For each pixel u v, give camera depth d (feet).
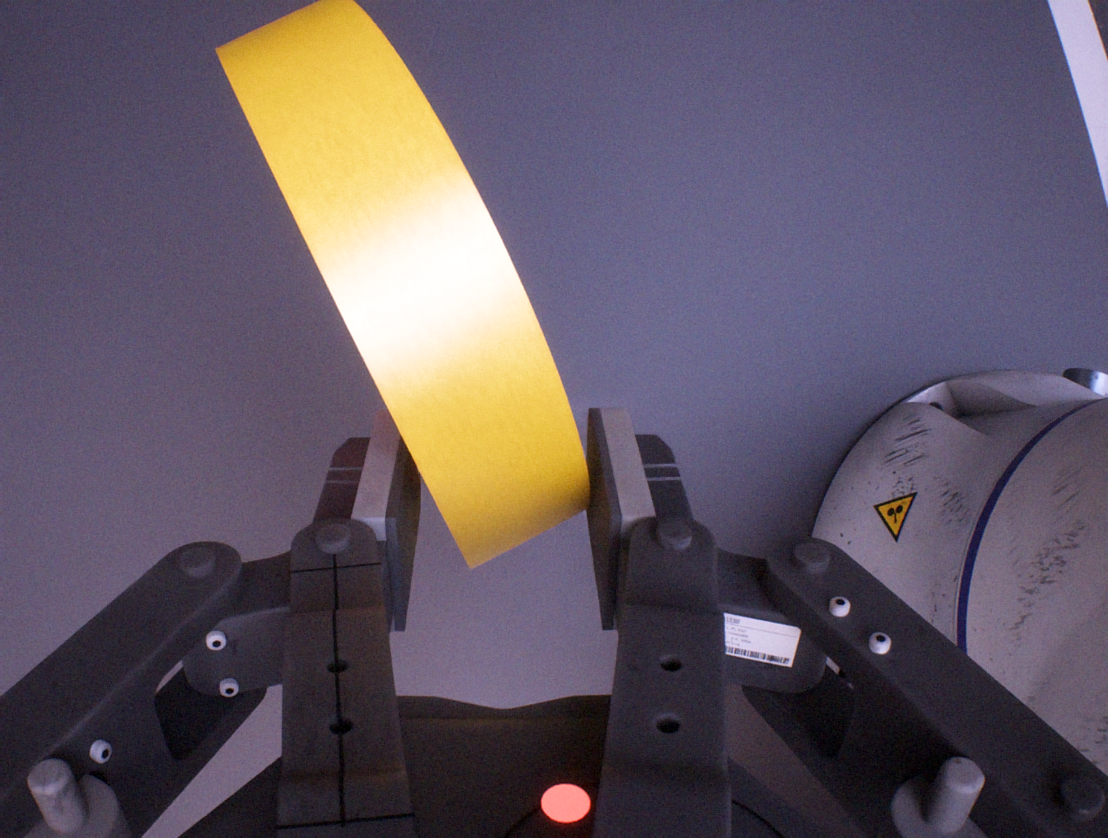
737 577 0.398
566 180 1.358
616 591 0.443
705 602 0.360
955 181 1.333
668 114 1.364
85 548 1.326
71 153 1.400
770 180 1.346
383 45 0.427
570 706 0.321
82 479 1.339
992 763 0.268
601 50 1.381
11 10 1.440
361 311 0.400
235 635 0.391
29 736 0.299
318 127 0.410
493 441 0.434
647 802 0.244
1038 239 1.317
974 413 1.215
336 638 0.326
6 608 1.321
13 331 1.371
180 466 1.334
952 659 0.316
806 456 1.296
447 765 0.294
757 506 1.292
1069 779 0.251
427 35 1.395
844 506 1.196
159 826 1.273
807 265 1.328
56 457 1.344
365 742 0.280
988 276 1.314
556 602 1.289
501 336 0.413
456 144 1.372
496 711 0.321
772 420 1.305
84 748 0.310
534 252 1.348
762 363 1.315
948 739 0.282
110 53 1.418
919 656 0.320
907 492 1.101
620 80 1.373
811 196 1.340
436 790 0.285
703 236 1.340
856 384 1.305
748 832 0.261
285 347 1.348
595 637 1.281
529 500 0.473
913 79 1.355
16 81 1.422
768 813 0.267
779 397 1.308
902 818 0.280
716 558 0.386
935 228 1.326
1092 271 1.307
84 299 1.371
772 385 1.310
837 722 0.372
